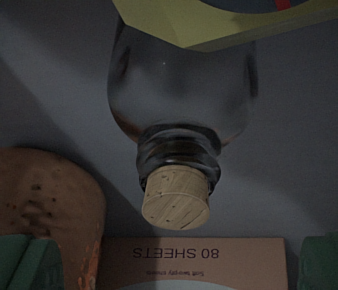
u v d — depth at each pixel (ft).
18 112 0.856
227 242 1.068
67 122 0.867
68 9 0.713
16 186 0.836
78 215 0.862
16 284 0.267
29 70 0.792
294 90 0.793
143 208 0.440
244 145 0.883
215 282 1.019
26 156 0.871
